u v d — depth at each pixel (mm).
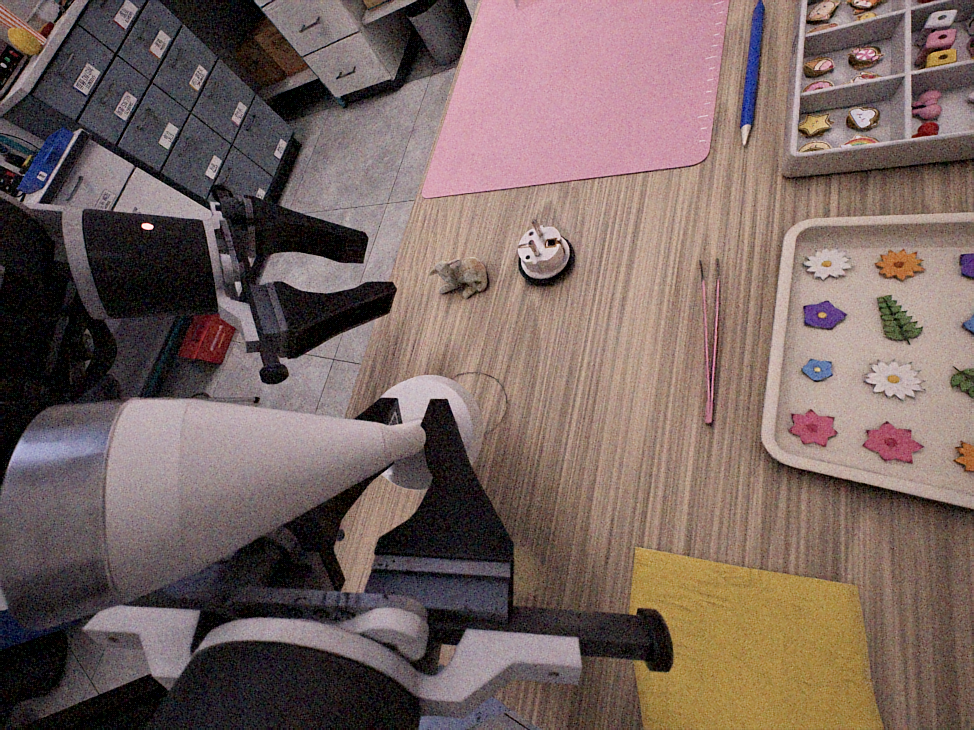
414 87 1873
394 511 300
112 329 1823
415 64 1937
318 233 266
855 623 172
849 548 181
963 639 159
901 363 192
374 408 164
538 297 302
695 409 228
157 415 72
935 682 159
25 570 55
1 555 54
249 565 90
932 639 162
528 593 237
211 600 89
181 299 190
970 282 190
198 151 1734
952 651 159
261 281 1947
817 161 228
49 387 190
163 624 94
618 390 252
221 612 85
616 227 291
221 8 2114
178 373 2029
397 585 96
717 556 202
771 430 196
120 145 1501
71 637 1700
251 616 86
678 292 254
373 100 2015
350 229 279
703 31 310
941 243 199
